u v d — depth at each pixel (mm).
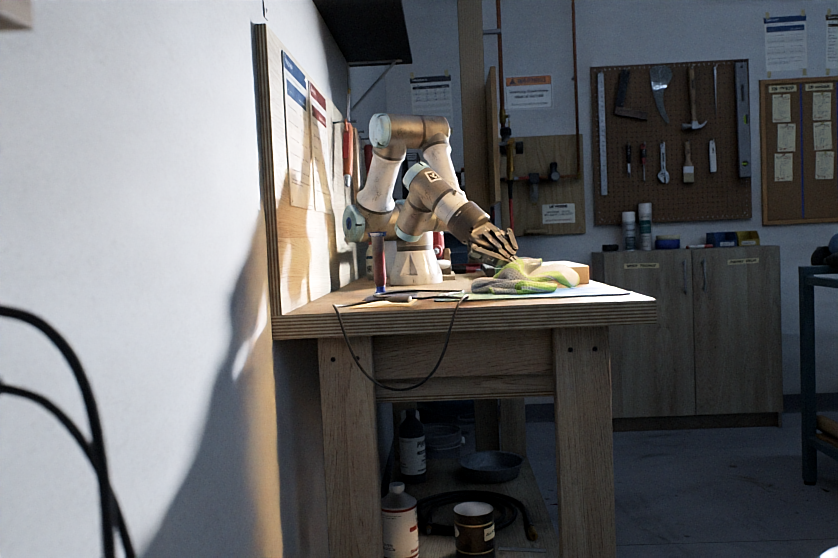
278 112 1195
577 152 3824
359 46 2097
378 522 1234
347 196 2010
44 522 501
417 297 1333
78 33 578
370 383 1221
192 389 797
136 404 654
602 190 3866
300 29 1525
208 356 855
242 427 980
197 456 804
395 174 1664
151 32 726
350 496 1233
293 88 1308
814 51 3825
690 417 3695
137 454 652
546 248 3924
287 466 1233
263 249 1135
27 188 498
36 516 491
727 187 3852
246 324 1021
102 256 602
